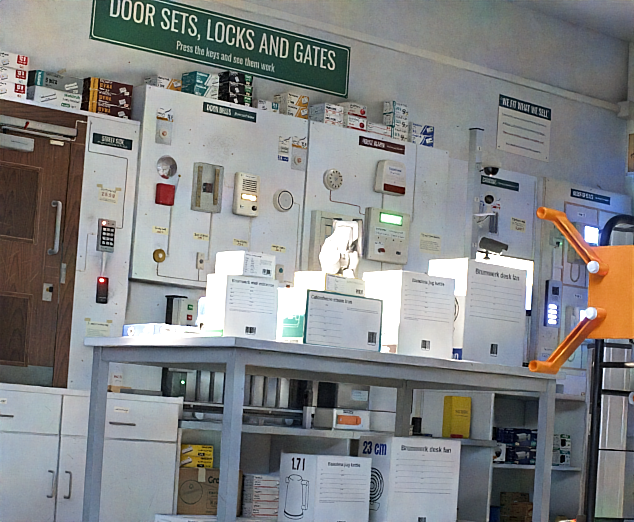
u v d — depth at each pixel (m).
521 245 8.784
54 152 6.761
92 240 6.869
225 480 4.060
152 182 7.102
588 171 9.214
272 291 4.280
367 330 4.455
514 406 8.708
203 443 7.379
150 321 7.216
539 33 8.989
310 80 7.896
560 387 8.506
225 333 4.194
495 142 8.724
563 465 8.333
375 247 7.865
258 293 4.255
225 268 4.263
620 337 2.902
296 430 7.018
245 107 7.447
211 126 7.318
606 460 5.910
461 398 7.849
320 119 7.780
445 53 8.504
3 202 6.594
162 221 7.129
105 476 6.340
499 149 8.735
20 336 6.624
